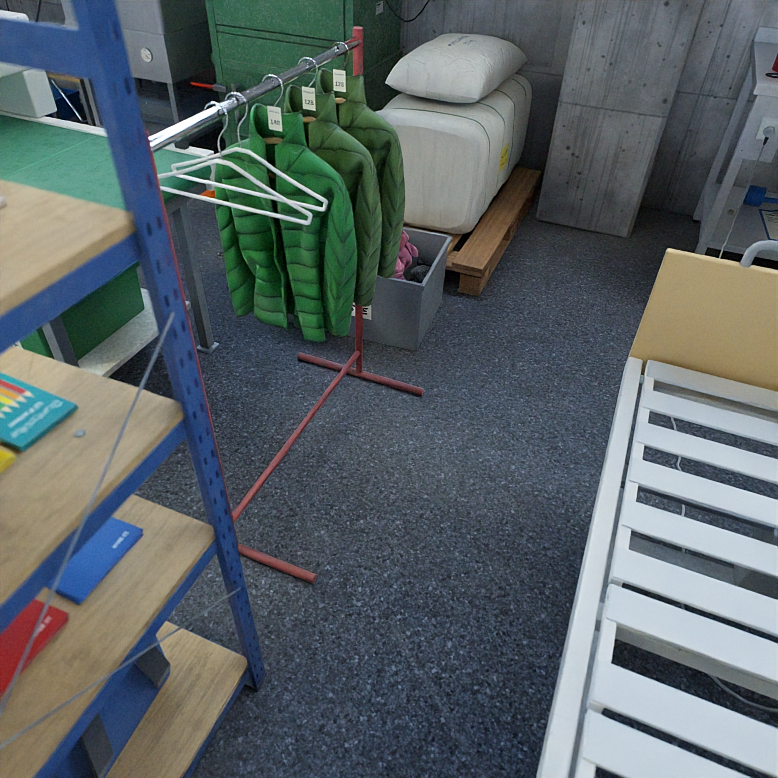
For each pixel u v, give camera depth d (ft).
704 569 5.250
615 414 5.354
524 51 10.994
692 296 5.269
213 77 13.670
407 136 8.984
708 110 10.457
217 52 10.960
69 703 2.928
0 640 3.117
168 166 6.132
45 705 2.919
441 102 9.384
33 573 2.391
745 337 5.304
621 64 9.260
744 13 9.531
